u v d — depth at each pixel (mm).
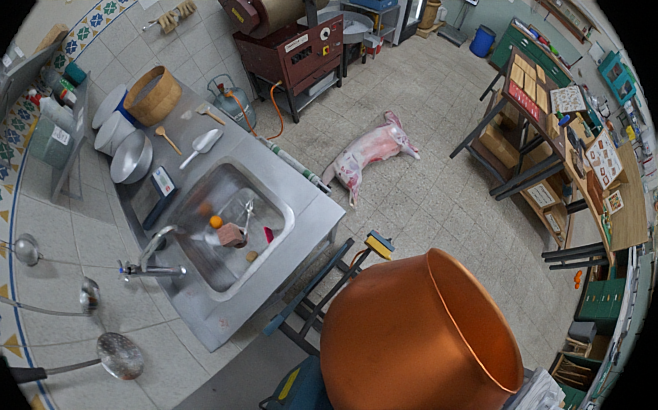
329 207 606
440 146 1585
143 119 723
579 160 545
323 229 591
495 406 115
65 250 234
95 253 337
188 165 691
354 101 1765
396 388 174
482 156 1267
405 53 1959
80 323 171
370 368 205
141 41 660
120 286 356
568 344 783
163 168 672
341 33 1224
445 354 173
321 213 603
